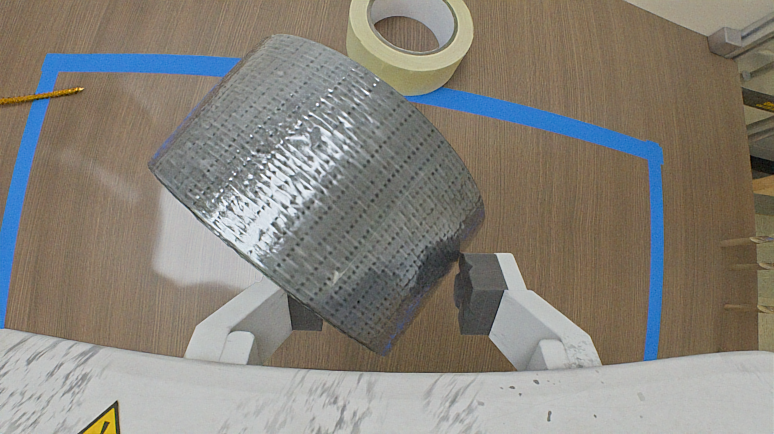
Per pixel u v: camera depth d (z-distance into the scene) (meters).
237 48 0.360
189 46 0.355
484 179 0.371
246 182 0.081
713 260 0.399
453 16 0.335
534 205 0.374
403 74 0.332
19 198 0.316
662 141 0.408
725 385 0.061
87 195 0.326
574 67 0.403
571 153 0.387
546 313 0.090
